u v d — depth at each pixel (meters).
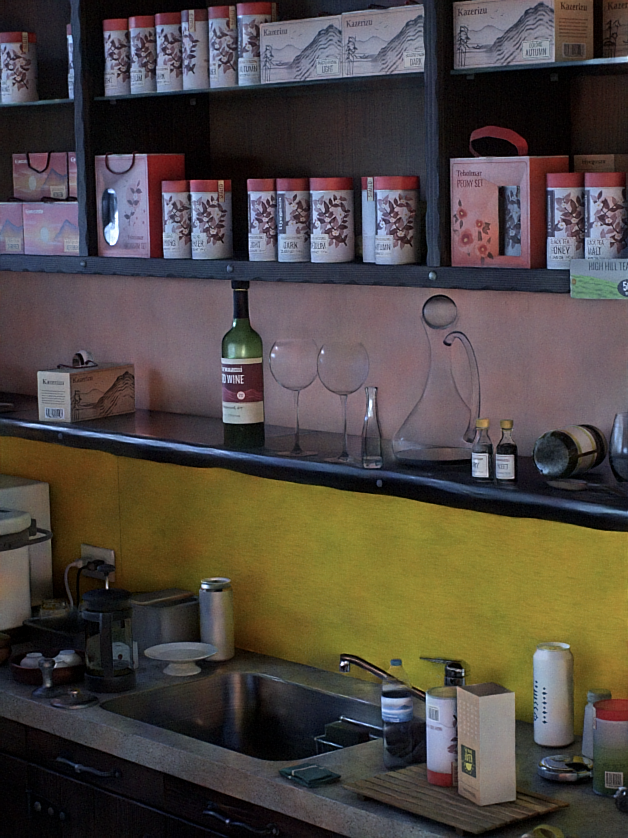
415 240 3.221
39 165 4.134
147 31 3.678
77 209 3.847
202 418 4.067
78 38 3.765
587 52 2.964
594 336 3.299
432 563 3.633
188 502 4.169
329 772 3.188
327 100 3.706
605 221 2.873
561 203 2.934
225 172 3.951
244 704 3.892
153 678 3.854
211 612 3.956
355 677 3.823
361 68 3.224
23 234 4.000
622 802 2.984
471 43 3.040
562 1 2.920
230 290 4.006
